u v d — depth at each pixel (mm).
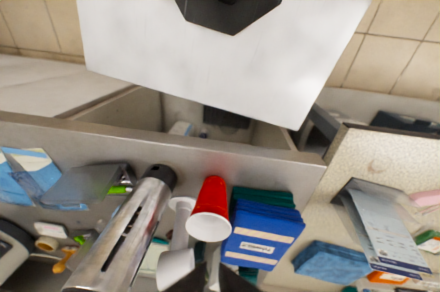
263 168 353
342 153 364
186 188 402
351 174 390
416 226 459
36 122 357
